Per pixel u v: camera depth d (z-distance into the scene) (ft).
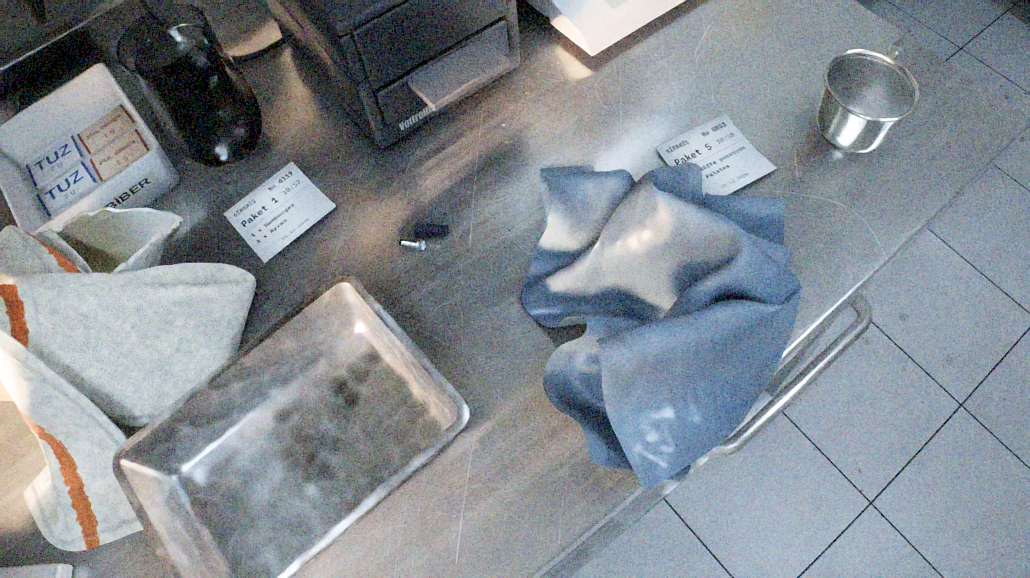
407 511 1.397
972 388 4.328
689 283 1.407
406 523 1.385
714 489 4.177
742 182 1.711
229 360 1.413
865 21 1.988
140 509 1.269
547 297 1.554
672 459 1.259
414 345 1.399
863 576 3.841
